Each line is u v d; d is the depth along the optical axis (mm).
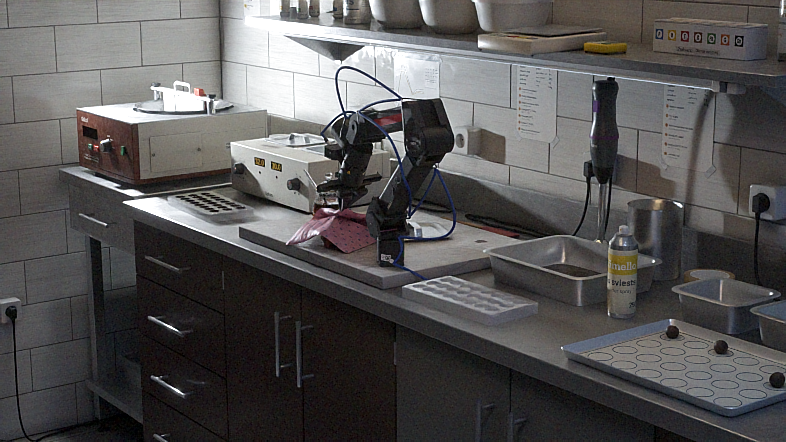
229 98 4676
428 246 3169
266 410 3371
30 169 4346
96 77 4425
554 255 3107
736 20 2866
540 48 2866
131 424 4602
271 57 4414
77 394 4584
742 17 2852
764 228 2879
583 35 2936
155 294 3803
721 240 2959
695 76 2614
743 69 2562
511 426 2528
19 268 4382
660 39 2882
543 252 3087
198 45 4626
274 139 3948
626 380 2341
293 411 3263
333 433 3127
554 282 2819
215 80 4689
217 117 4109
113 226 4120
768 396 2248
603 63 2809
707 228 3008
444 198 3741
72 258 4486
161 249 3733
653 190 3124
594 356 2456
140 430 4548
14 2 4219
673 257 2970
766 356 2447
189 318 3650
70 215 4382
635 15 3097
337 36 3611
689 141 3015
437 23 3332
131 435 4505
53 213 4419
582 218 3249
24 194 4348
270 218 3608
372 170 3712
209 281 3527
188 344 3676
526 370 2488
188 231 3520
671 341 2540
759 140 2859
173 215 3650
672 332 2548
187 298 3646
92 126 4172
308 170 3590
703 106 2969
